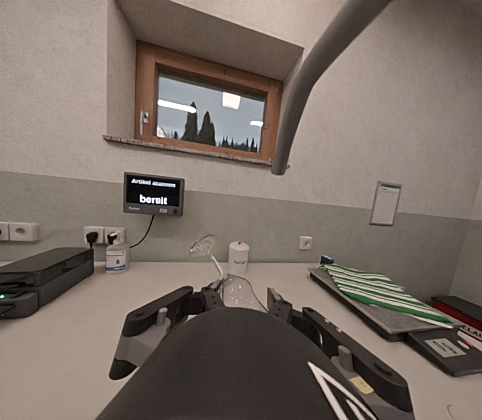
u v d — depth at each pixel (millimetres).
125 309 380
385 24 750
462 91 905
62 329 312
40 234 578
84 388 225
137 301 411
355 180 835
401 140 862
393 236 947
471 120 951
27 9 492
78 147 567
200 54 767
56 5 505
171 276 552
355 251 901
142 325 65
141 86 730
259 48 709
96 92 556
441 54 840
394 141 853
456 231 1060
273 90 856
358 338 360
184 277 554
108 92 571
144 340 61
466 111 932
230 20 612
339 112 762
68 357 263
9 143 526
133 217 636
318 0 671
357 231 884
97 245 622
